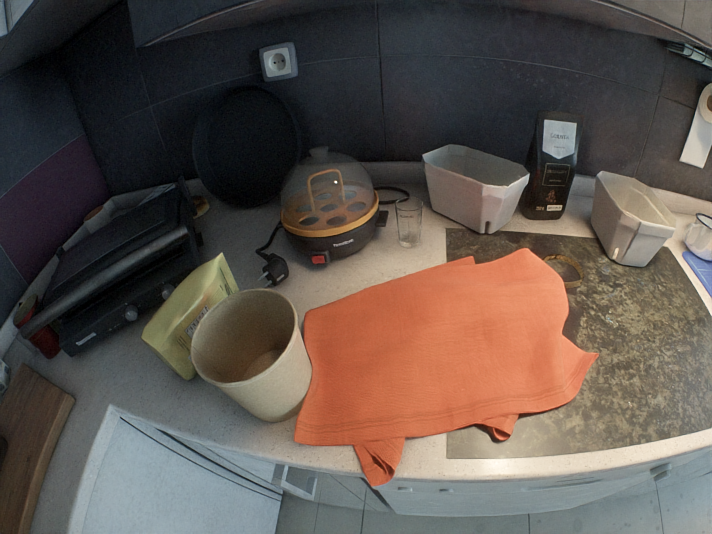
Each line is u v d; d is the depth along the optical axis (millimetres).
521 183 492
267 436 310
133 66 454
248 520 678
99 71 434
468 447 302
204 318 288
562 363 343
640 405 313
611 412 313
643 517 822
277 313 336
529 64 488
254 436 309
